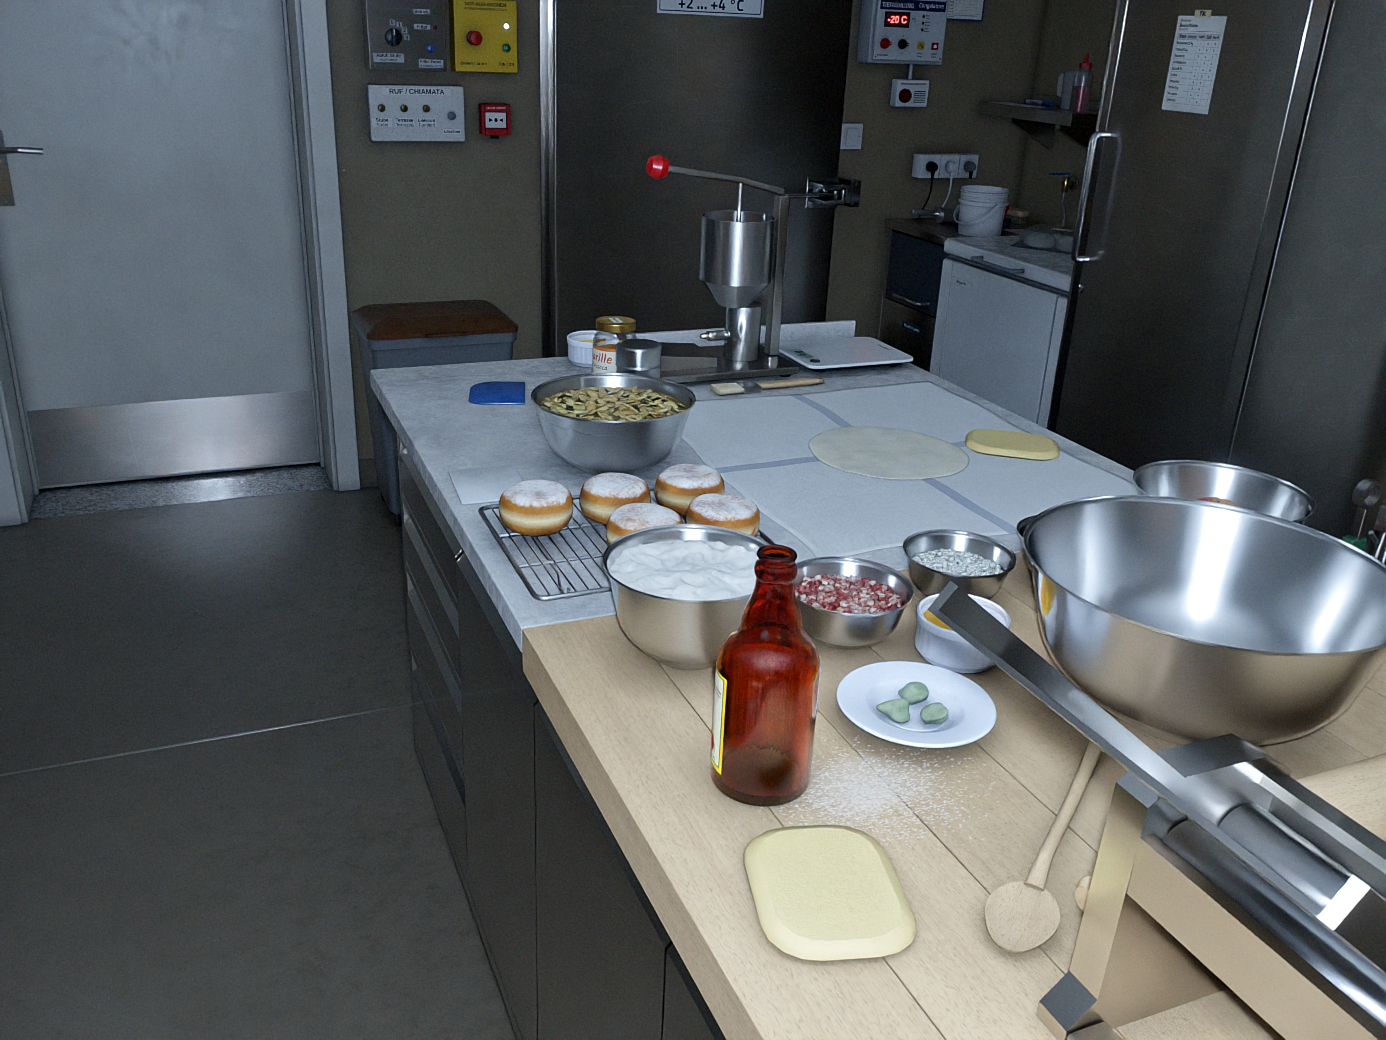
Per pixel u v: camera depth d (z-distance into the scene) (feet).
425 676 6.720
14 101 10.996
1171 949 2.386
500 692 4.862
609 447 4.942
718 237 6.428
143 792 7.740
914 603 4.164
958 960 2.572
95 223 11.625
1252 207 8.725
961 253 12.144
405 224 11.947
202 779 7.894
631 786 3.106
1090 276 10.368
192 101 11.558
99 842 7.266
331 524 11.850
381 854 7.269
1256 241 8.727
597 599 4.094
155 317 12.151
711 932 2.620
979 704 3.446
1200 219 9.181
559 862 4.250
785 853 2.825
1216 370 9.205
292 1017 6.074
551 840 4.326
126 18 11.095
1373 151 8.813
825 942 2.558
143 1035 5.930
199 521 11.787
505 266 12.503
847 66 13.161
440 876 7.106
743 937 2.610
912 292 13.537
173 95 11.477
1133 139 9.725
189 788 7.799
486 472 5.155
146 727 8.429
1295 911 2.013
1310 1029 1.891
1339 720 3.554
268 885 6.973
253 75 11.679
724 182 12.787
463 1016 6.125
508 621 4.049
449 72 11.574
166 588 10.423
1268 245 8.764
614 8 11.665
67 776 7.865
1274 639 3.706
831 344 7.268
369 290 12.051
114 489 12.454
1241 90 8.698
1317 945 1.952
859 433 5.838
